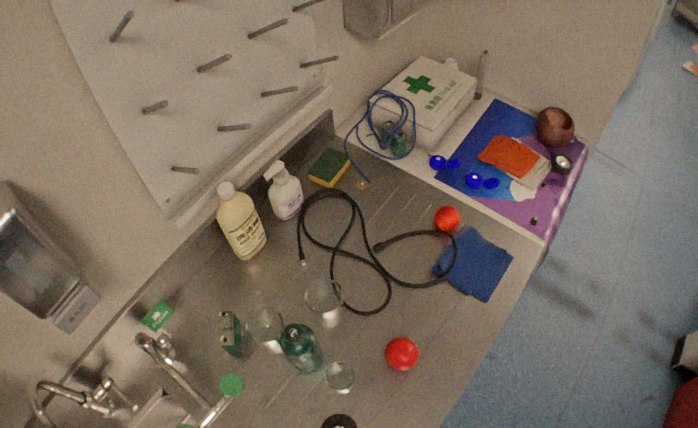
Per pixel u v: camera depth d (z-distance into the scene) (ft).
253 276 2.834
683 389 4.178
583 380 4.802
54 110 1.404
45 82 1.292
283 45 2.425
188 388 2.058
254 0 2.009
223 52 2.056
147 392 2.340
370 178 3.287
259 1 2.043
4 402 1.631
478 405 4.775
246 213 2.570
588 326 5.253
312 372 2.446
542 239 2.919
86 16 1.259
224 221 2.485
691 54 10.114
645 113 7.945
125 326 2.418
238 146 2.600
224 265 2.887
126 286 2.356
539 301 5.546
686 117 7.972
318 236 3.002
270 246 2.966
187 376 2.420
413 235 2.982
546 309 5.467
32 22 1.082
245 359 2.492
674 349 4.827
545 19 2.931
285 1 2.205
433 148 3.427
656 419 4.248
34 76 1.227
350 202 3.162
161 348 2.369
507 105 3.768
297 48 2.551
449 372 2.411
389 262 2.867
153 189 2.142
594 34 2.709
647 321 5.171
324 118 3.285
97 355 2.265
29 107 1.277
